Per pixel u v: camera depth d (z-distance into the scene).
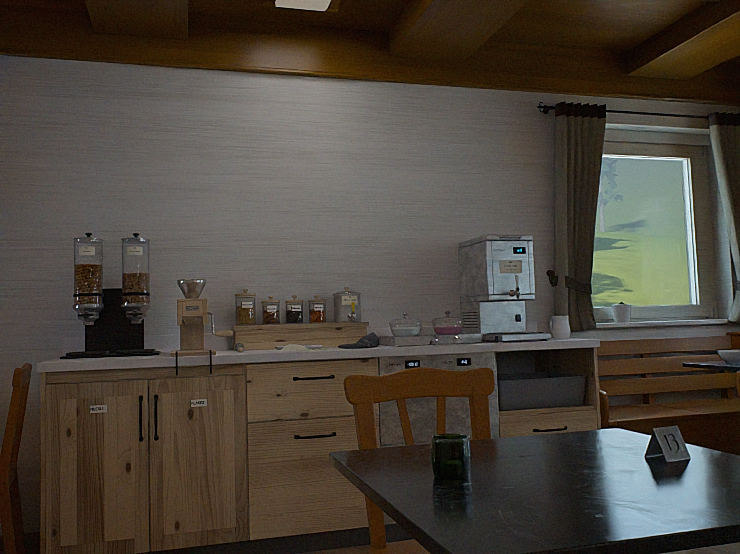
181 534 2.837
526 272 3.569
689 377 4.216
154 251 3.488
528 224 4.081
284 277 3.659
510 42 4.100
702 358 4.272
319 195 3.746
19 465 3.247
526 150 4.115
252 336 3.398
